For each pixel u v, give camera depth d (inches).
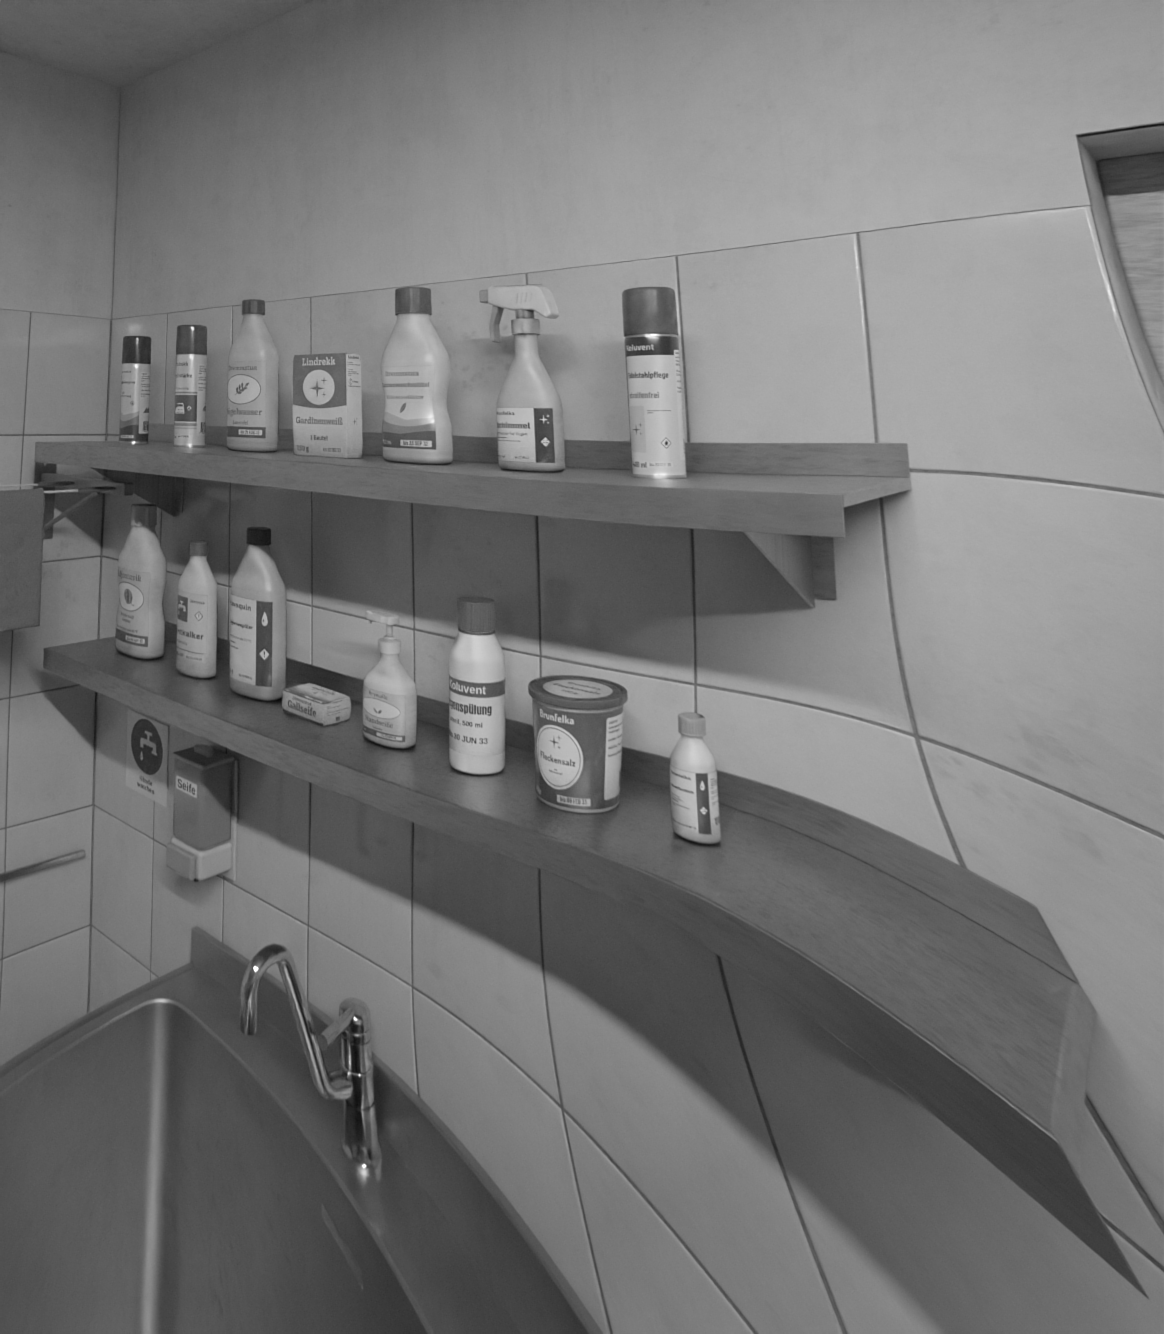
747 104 41.40
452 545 50.10
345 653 54.64
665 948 38.56
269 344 56.94
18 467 71.33
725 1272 37.82
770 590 37.54
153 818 65.78
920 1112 33.85
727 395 40.30
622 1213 39.98
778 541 33.80
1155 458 30.30
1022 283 32.58
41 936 66.68
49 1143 50.39
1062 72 32.80
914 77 36.08
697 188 42.72
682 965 38.08
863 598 34.84
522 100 50.72
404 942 48.20
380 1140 47.13
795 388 38.11
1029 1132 26.16
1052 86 32.91
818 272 38.05
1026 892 31.83
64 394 74.90
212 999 55.73
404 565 52.33
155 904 64.14
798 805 35.39
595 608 43.46
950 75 35.12
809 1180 35.86
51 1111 50.60
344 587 55.42
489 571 48.15
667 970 38.47
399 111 57.39
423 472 40.15
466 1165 44.02
